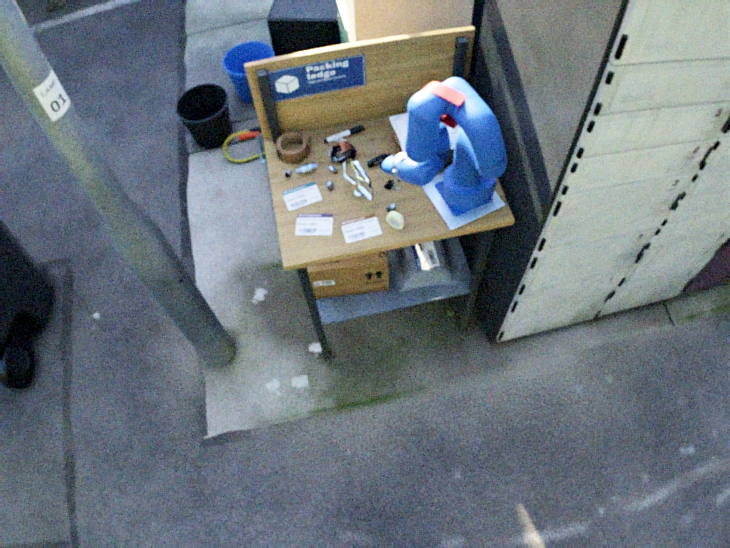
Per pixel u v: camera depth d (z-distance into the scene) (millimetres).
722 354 2384
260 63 1552
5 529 2040
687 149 1338
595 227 1605
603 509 2093
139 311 2536
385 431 2273
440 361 2410
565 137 1279
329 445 2248
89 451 2223
